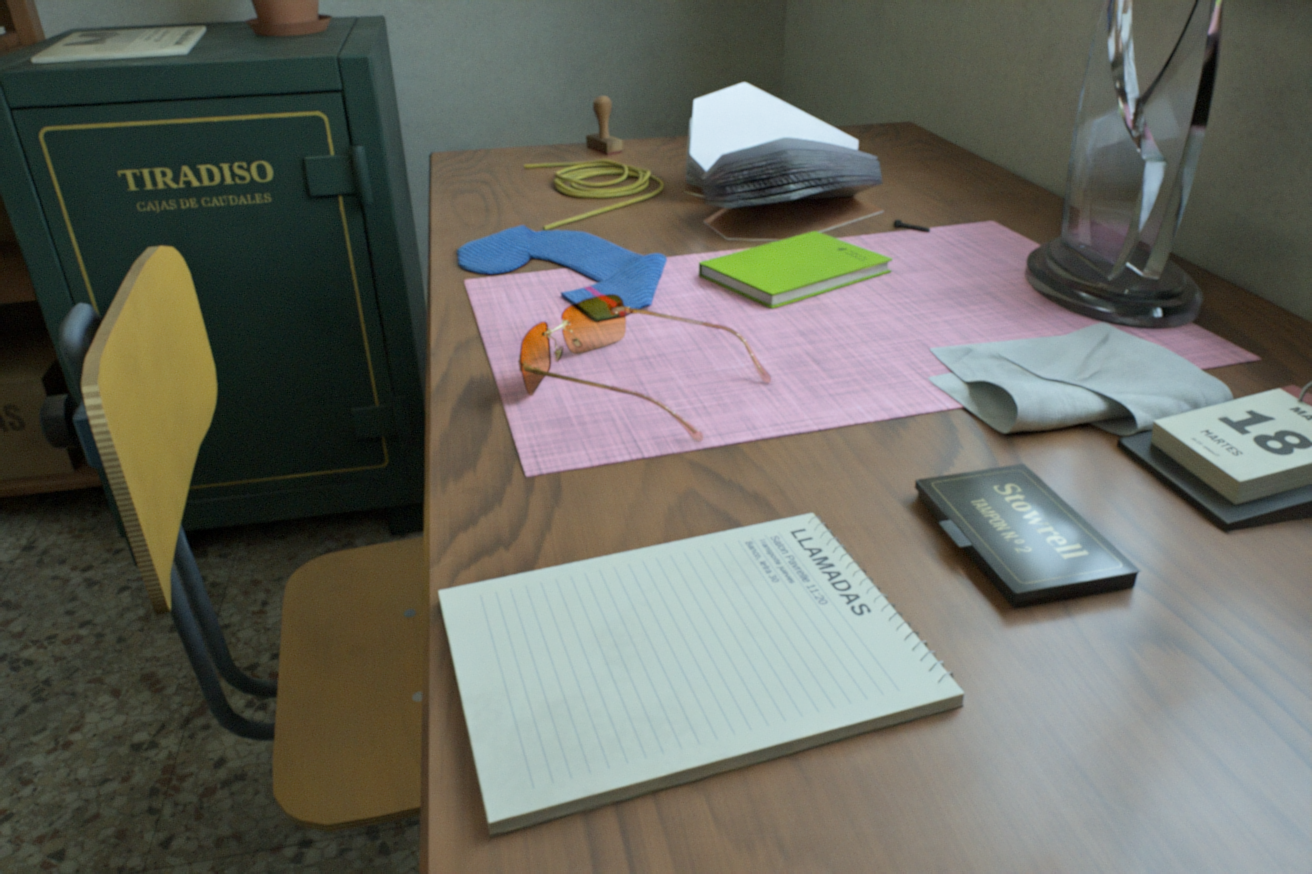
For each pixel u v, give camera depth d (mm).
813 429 672
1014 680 463
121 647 1624
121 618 1689
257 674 1563
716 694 447
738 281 885
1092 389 676
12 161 1447
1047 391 668
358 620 969
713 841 388
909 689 448
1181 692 454
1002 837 388
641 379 744
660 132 2120
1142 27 997
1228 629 491
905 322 829
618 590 514
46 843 1293
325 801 774
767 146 1024
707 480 621
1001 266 942
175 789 1366
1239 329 807
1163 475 607
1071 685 459
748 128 1144
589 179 1248
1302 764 416
